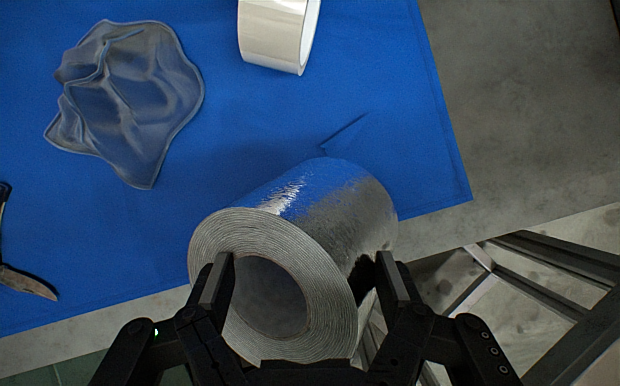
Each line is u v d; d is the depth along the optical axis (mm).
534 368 401
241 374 98
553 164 314
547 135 313
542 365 396
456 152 314
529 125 313
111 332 333
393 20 311
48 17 321
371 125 316
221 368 100
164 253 326
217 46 317
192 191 323
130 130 286
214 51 317
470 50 312
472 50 312
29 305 332
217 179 322
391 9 311
